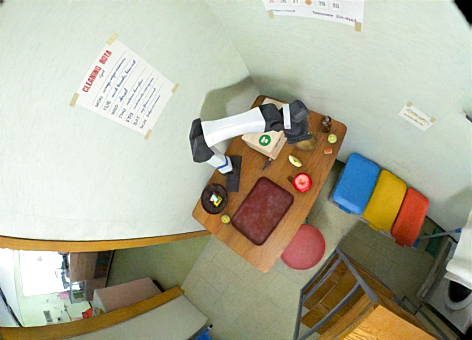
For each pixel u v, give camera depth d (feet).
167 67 1.529
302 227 2.995
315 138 2.355
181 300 5.082
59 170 1.078
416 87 0.768
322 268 3.660
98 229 1.707
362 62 1.093
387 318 0.755
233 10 1.327
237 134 1.610
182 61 1.620
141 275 6.653
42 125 0.787
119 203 1.860
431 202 1.821
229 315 4.511
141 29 1.058
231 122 1.507
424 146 1.210
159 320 3.724
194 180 2.918
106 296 3.820
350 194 2.706
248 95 2.939
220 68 2.102
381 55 0.841
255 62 2.229
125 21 0.893
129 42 1.061
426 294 1.557
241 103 2.900
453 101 0.419
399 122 1.351
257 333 3.942
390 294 1.682
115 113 1.349
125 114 1.442
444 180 1.144
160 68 1.474
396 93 1.060
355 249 3.421
